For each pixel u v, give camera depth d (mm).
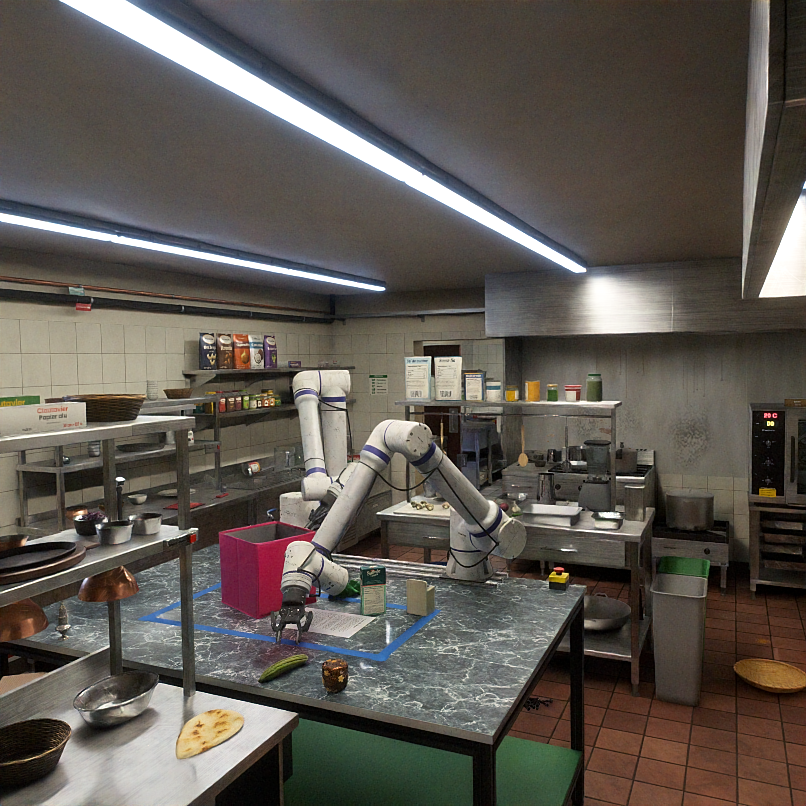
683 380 6276
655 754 3392
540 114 2081
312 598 2823
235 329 6220
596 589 5800
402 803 2653
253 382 6301
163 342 5436
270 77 1699
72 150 2367
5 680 2376
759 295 2420
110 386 4979
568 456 6416
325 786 2766
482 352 11821
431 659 2281
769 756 3364
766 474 5394
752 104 1099
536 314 5749
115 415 1904
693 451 6275
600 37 1590
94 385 4855
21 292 4235
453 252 4719
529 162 2587
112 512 2165
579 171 2723
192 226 3697
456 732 1857
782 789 3109
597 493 4464
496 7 1447
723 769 3262
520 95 1929
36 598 4285
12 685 2338
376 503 7157
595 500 4464
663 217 3648
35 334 4445
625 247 4622
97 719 1888
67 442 1652
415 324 7295
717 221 3782
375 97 1927
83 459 4480
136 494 4985
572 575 6182
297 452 6687
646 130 2245
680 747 3450
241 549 2715
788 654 4499
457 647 2373
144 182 2792
